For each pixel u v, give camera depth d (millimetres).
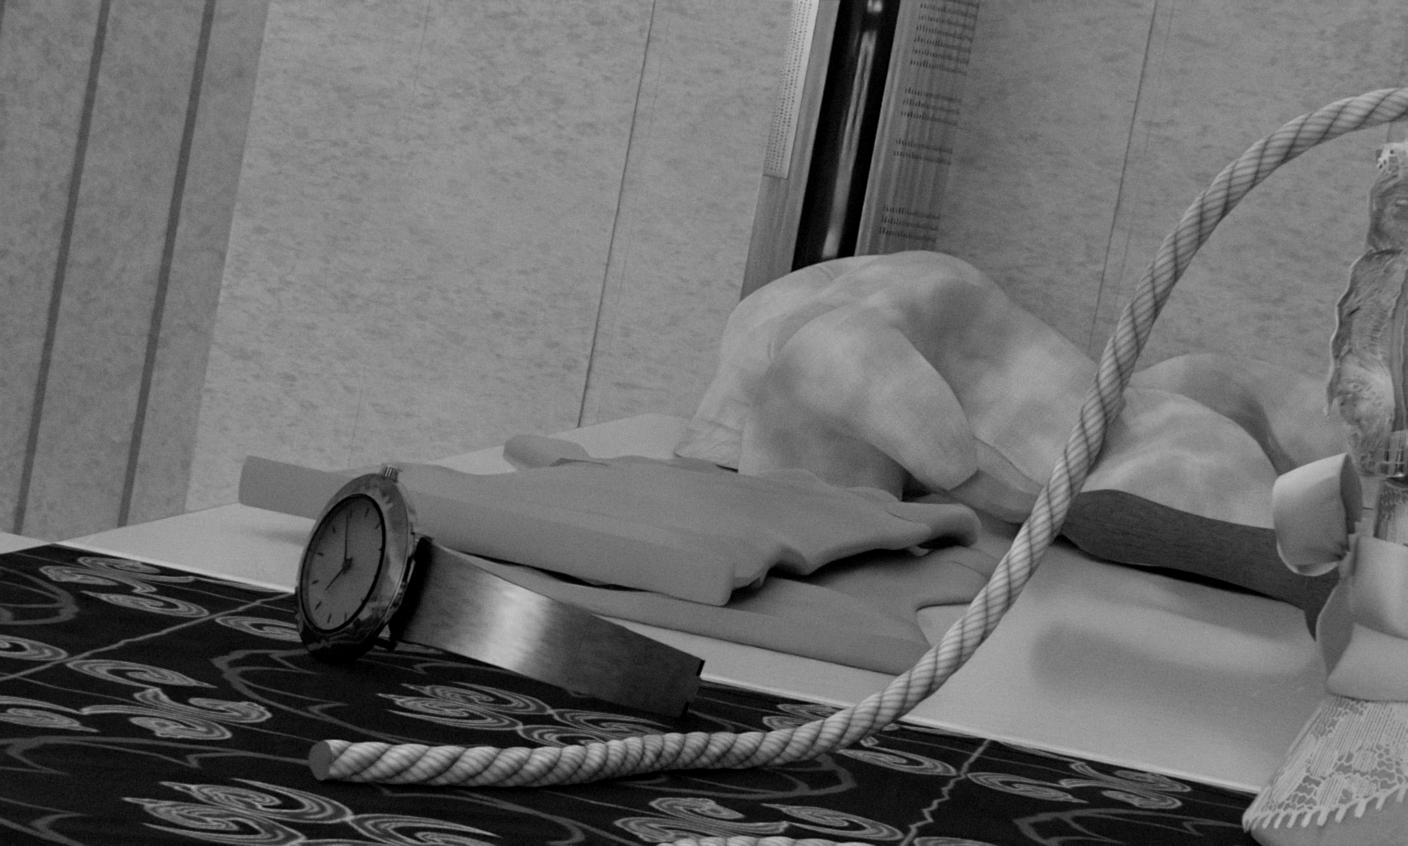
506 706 602
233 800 488
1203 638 1041
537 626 598
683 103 1508
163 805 477
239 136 2513
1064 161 1485
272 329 1542
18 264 2543
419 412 1533
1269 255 1475
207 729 535
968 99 1489
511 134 1519
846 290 1246
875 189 1366
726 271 1509
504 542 868
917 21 1361
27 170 2538
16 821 449
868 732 597
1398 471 616
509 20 1517
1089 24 1480
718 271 1510
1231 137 1474
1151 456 1206
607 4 1510
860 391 1203
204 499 1551
